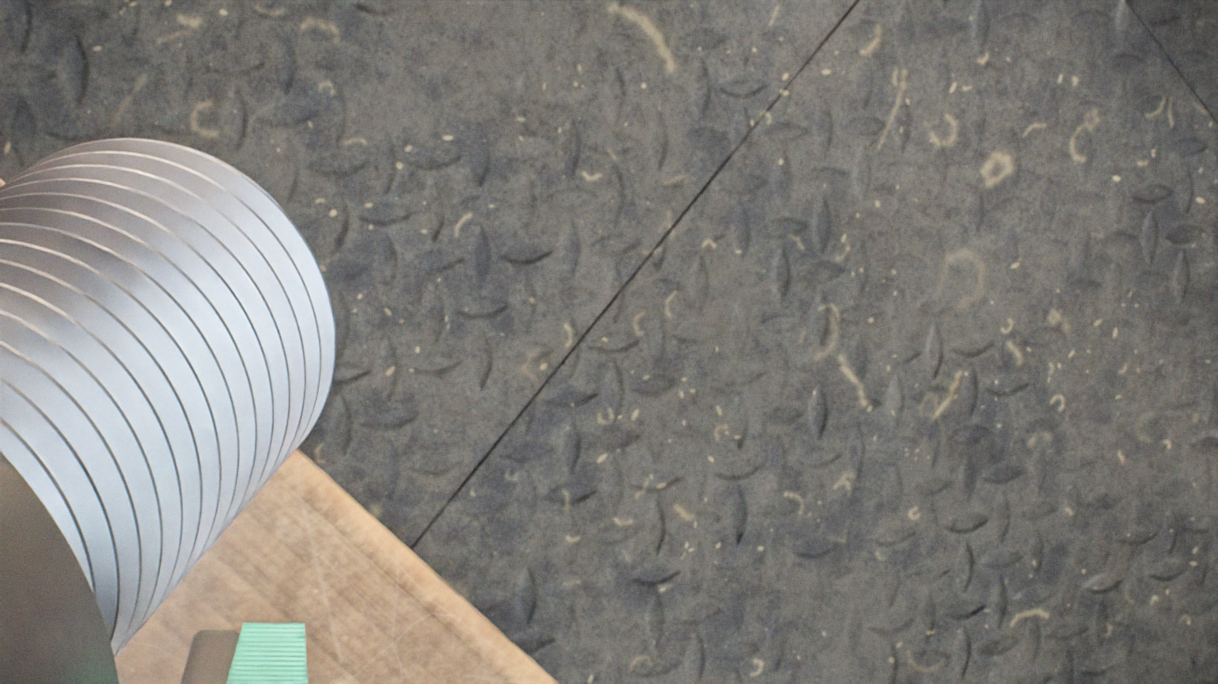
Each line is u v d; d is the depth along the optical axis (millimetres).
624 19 1306
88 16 1170
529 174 1294
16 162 1165
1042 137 1449
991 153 1434
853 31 1375
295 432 137
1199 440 1546
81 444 113
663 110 1326
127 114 1186
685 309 1353
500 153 1284
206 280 129
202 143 1207
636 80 1315
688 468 1370
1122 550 1531
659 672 1383
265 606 274
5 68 1155
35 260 122
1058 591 1512
